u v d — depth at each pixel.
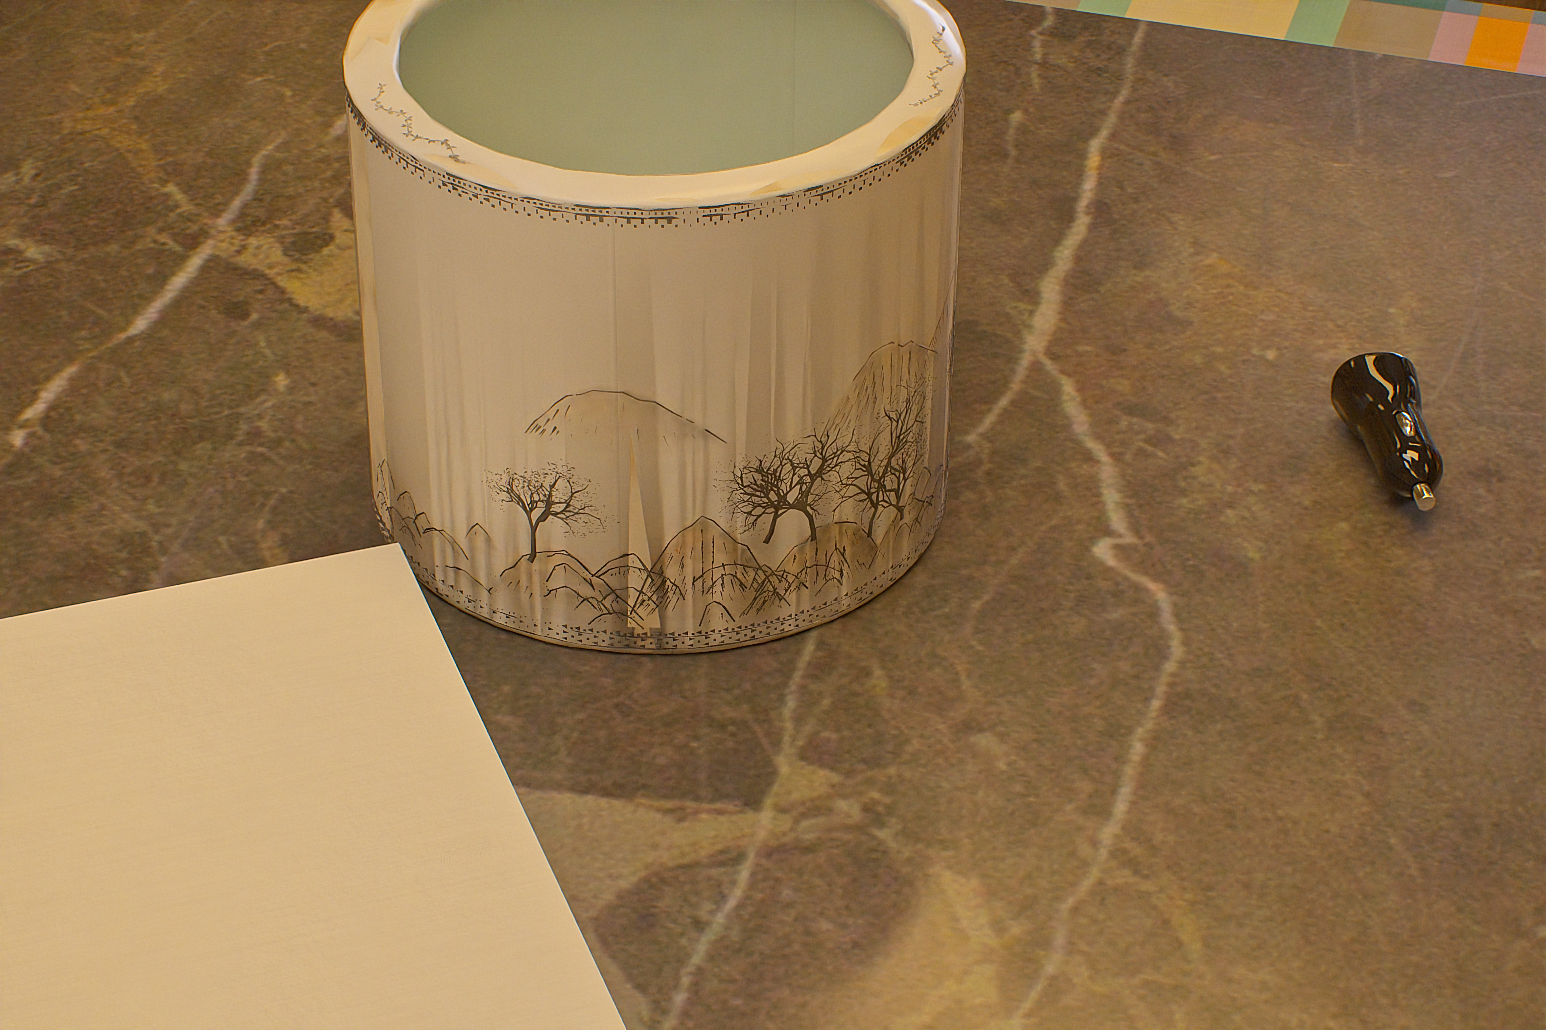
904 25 1.098
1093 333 1.249
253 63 1.406
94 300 1.262
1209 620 1.114
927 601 1.121
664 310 1.026
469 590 1.105
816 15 1.152
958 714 1.074
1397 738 1.067
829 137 1.173
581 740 1.063
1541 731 1.070
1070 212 1.317
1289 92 1.394
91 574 1.129
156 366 1.227
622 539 1.071
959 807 1.039
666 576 1.079
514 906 0.968
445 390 1.068
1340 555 1.142
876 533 1.105
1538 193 1.331
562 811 1.036
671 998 0.972
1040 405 1.212
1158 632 1.108
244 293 1.267
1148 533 1.151
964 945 0.990
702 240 1.014
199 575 1.129
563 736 1.064
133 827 0.994
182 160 1.343
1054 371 1.229
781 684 1.086
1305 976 0.981
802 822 1.033
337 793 1.006
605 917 0.999
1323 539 1.149
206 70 1.401
